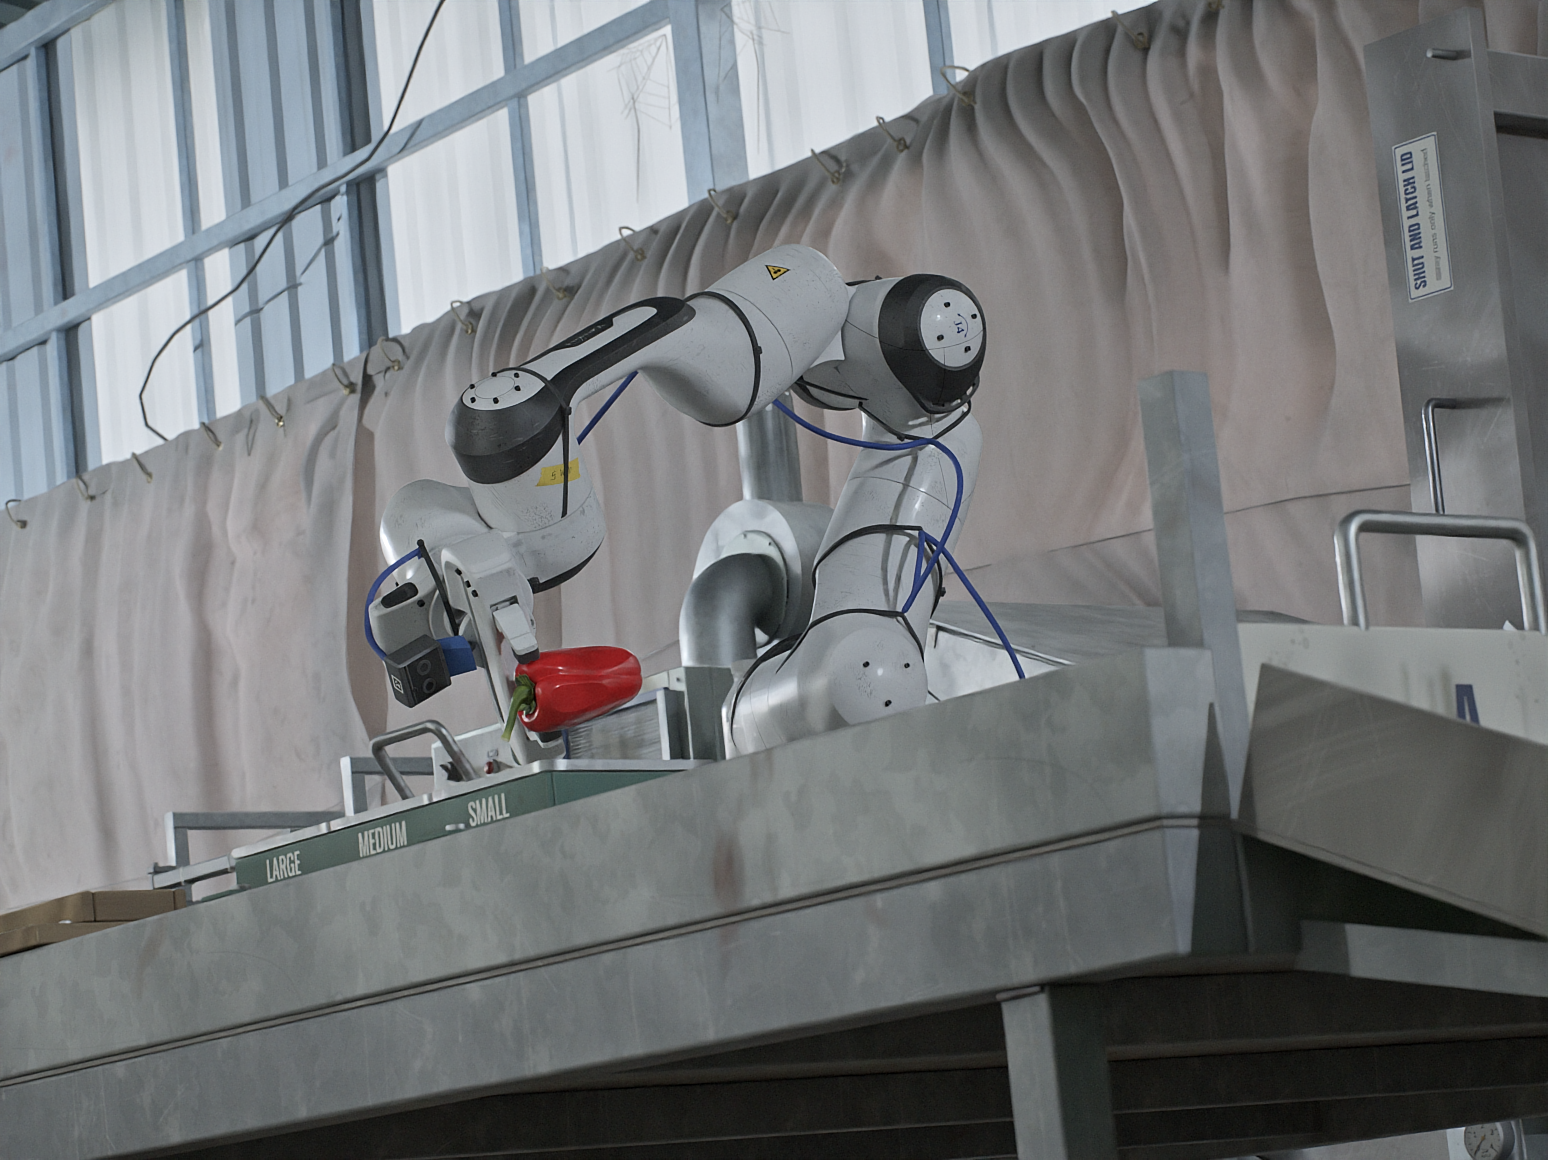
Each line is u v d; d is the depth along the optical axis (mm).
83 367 11627
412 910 2122
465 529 3521
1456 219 5296
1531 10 7198
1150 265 7859
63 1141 2396
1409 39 5366
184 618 10767
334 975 2177
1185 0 8046
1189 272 7836
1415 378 5344
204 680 10690
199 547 10764
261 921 2235
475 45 10127
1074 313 7987
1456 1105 4169
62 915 2458
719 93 9263
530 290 9699
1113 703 1721
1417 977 1679
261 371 10880
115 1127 2350
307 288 10691
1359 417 7508
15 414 11916
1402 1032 2618
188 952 2293
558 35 9853
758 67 9138
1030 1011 1763
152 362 11060
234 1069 2252
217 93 11064
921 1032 2384
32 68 11781
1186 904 1696
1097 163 8050
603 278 9444
